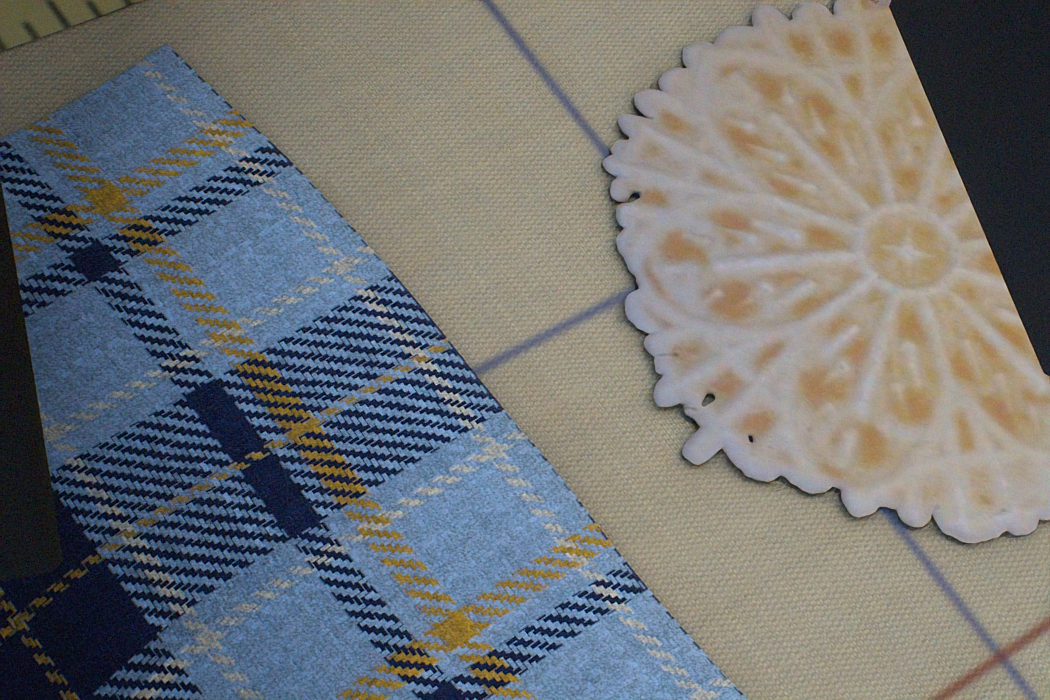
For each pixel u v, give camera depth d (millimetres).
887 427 406
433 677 362
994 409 415
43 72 405
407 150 416
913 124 446
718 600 383
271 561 365
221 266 392
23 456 55
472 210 412
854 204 431
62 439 368
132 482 367
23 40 407
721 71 441
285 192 403
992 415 414
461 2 437
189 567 362
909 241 430
